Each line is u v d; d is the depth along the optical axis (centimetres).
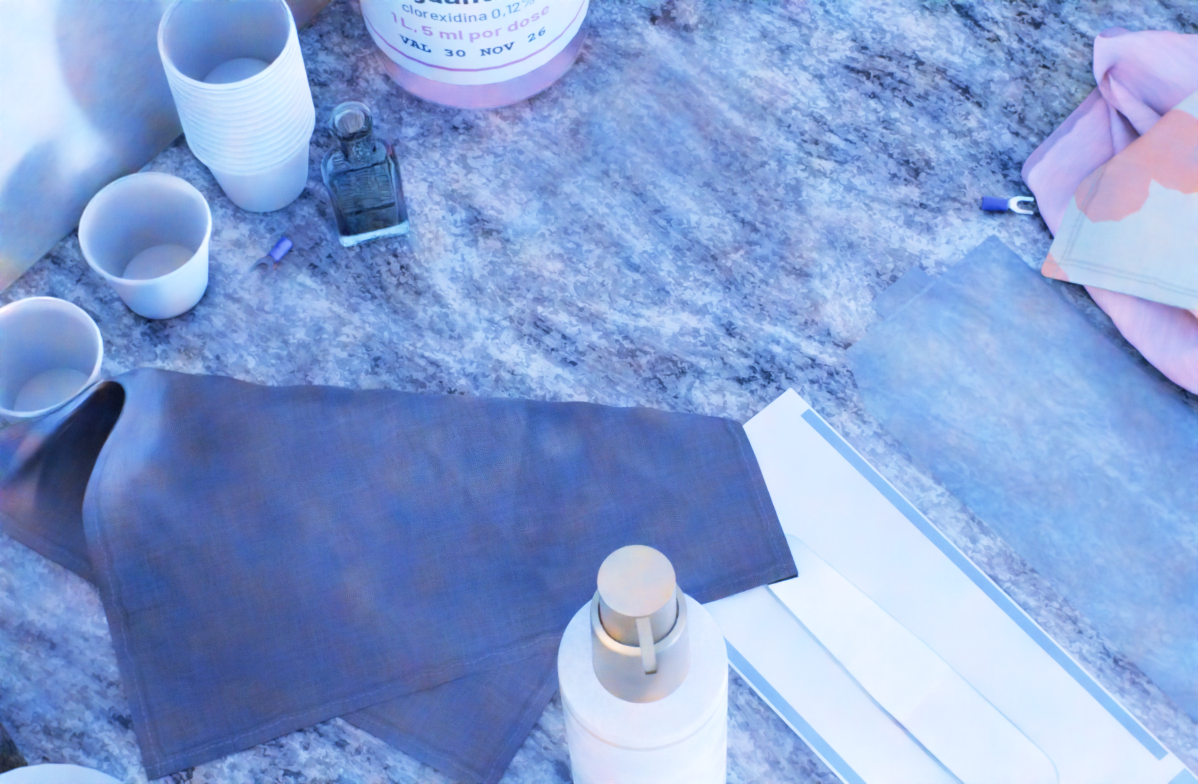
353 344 106.8
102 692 99.4
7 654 100.3
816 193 109.7
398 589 100.9
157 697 99.1
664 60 113.4
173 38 103.0
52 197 110.1
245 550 101.9
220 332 107.2
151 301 105.6
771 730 97.8
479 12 105.8
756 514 101.7
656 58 113.5
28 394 105.7
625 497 102.4
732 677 98.9
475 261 108.6
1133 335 104.8
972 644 99.2
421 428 103.3
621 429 103.1
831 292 107.3
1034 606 100.0
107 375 106.4
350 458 103.2
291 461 103.3
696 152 111.0
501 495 102.6
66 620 101.0
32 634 100.7
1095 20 113.8
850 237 108.6
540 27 108.3
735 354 106.0
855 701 98.2
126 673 99.6
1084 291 106.9
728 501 102.0
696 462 102.6
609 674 81.7
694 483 102.4
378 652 99.6
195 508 103.0
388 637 99.9
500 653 99.5
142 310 106.7
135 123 111.8
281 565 101.5
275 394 103.9
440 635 99.9
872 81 112.5
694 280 107.8
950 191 109.6
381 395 104.0
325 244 109.2
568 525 102.0
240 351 106.8
